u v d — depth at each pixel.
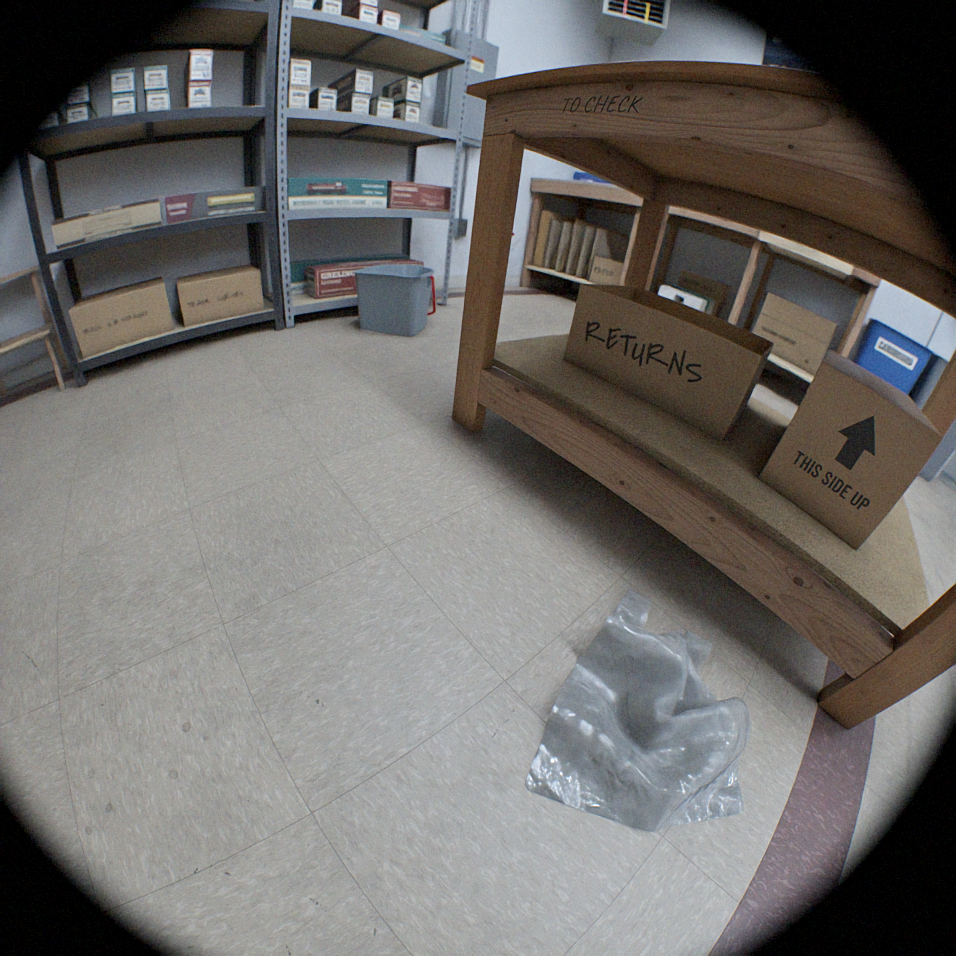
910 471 0.355
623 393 0.801
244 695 0.422
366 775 0.372
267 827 0.303
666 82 0.314
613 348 0.803
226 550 0.604
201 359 1.256
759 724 0.423
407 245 2.108
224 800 0.314
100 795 0.267
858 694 0.371
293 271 1.630
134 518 0.624
